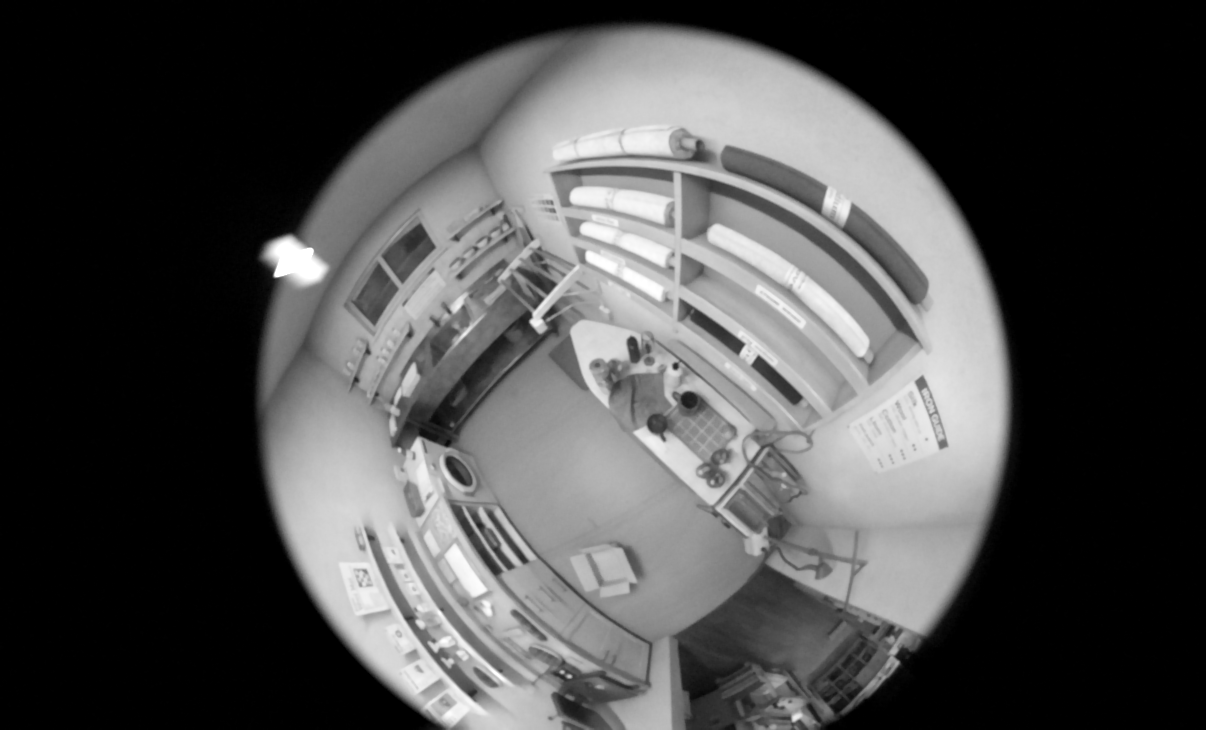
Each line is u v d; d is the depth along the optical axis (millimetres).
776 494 870
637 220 539
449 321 1650
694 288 629
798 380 493
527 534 1737
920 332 82
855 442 519
